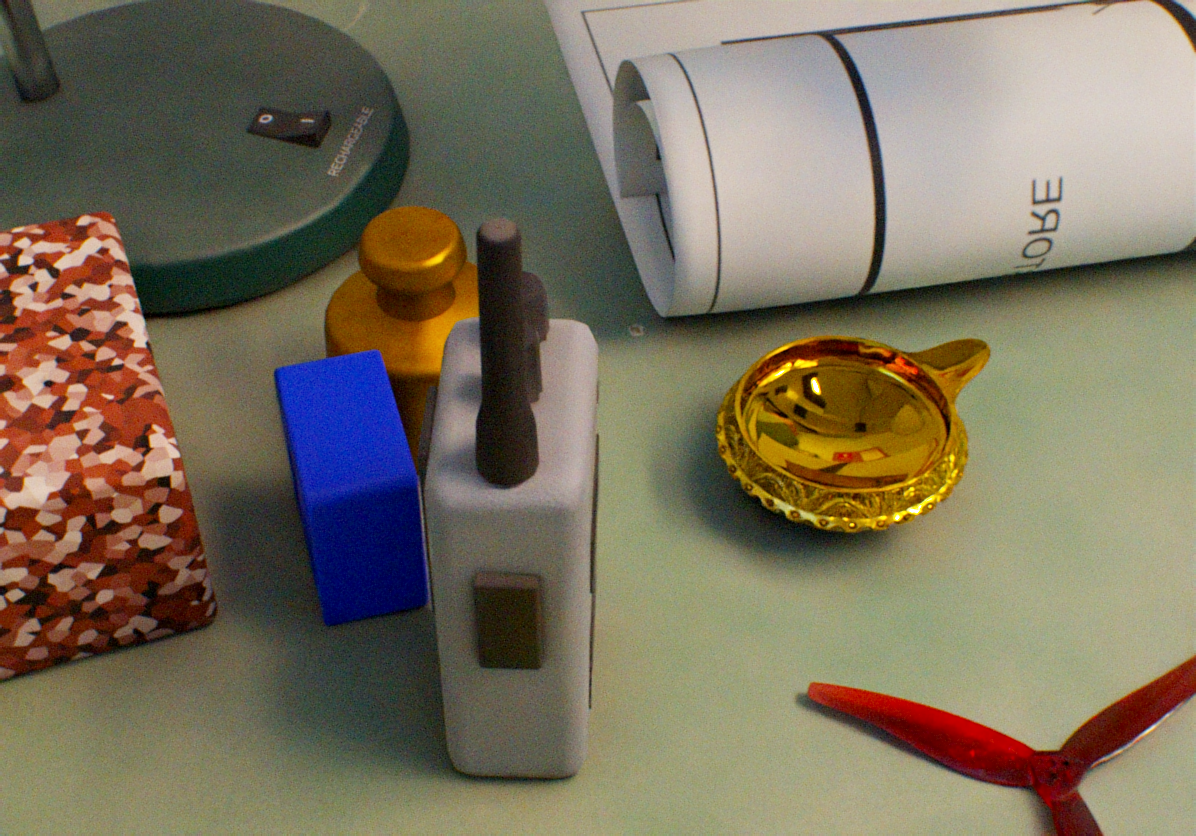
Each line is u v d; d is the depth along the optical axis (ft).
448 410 1.206
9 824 1.375
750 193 1.634
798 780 1.411
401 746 1.429
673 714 1.454
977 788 1.408
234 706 1.454
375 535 1.436
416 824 1.379
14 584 1.387
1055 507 1.618
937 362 1.616
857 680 1.480
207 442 1.662
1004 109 1.675
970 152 1.666
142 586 1.440
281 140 1.855
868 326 1.785
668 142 1.631
